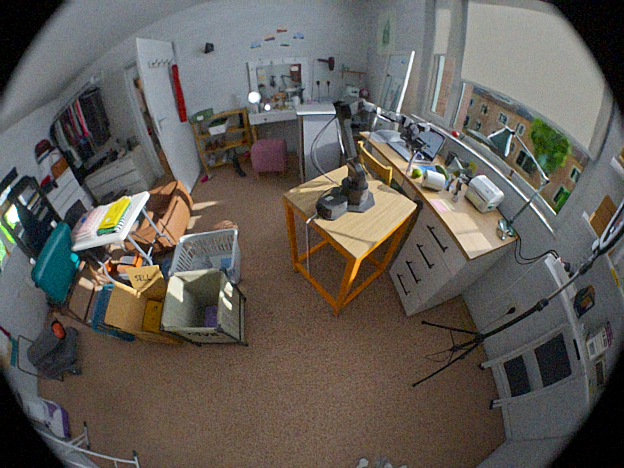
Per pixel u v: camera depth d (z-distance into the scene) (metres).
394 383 0.838
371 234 0.705
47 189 0.817
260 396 0.822
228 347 1.020
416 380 0.825
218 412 0.719
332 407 0.778
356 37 1.582
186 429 0.587
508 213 0.724
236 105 2.117
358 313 1.177
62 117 0.750
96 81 0.949
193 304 1.063
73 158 1.284
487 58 0.469
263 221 1.778
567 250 0.307
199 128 2.215
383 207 0.810
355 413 0.741
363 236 0.699
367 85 2.075
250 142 2.392
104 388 0.559
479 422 0.468
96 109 1.128
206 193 2.149
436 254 0.807
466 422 0.513
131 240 0.857
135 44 0.629
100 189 1.923
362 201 0.802
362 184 0.754
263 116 1.962
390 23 1.085
